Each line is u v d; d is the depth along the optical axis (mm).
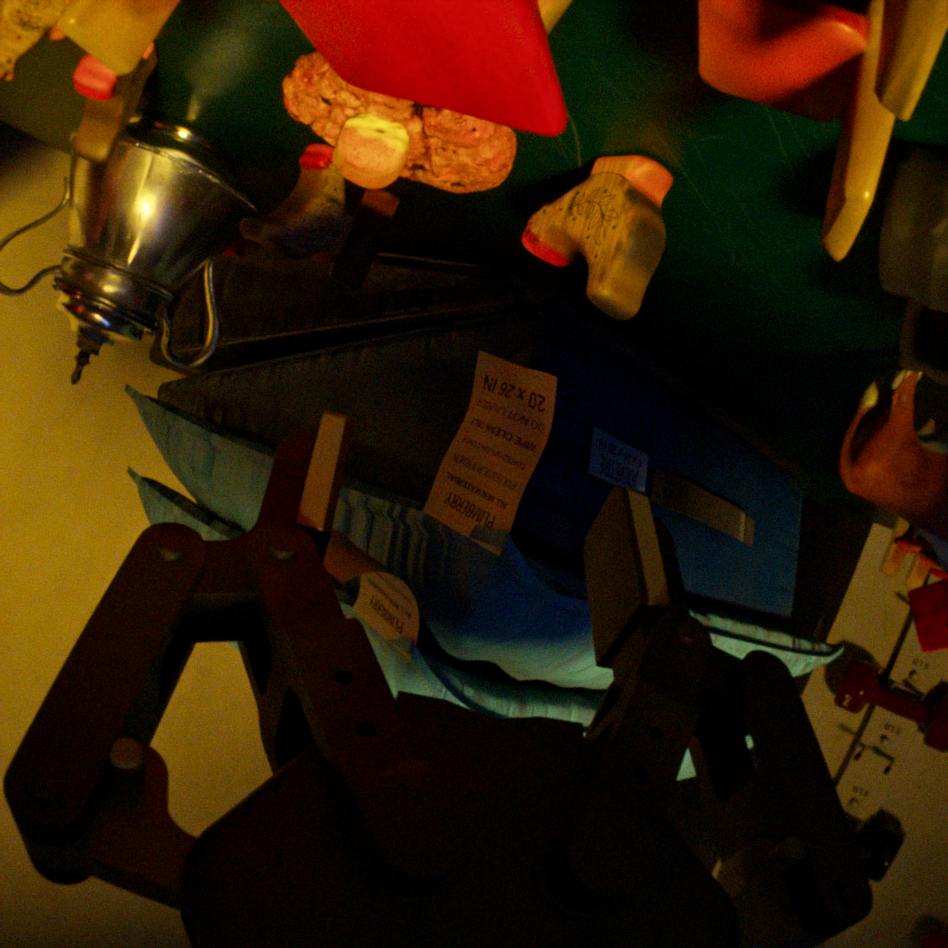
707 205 297
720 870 130
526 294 488
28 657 1065
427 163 328
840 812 127
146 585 122
